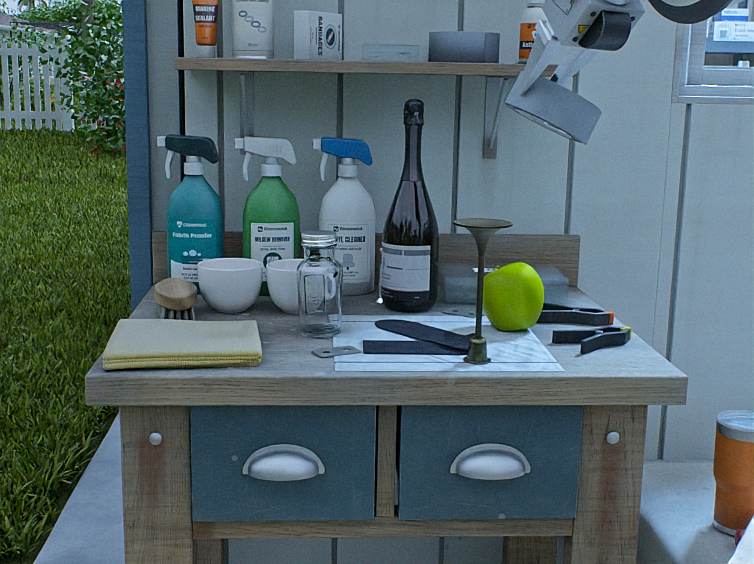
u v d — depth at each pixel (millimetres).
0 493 2036
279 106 1705
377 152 1730
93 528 1992
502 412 1272
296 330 1426
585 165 1755
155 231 1706
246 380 1209
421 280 1526
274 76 1694
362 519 1291
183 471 1281
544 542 1768
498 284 1408
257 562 1873
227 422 1254
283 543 1869
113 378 1199
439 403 1229
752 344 1840
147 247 1725
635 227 1783
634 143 1752
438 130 1728
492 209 1762
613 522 1329
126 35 1652
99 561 1860
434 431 1272
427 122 1725
